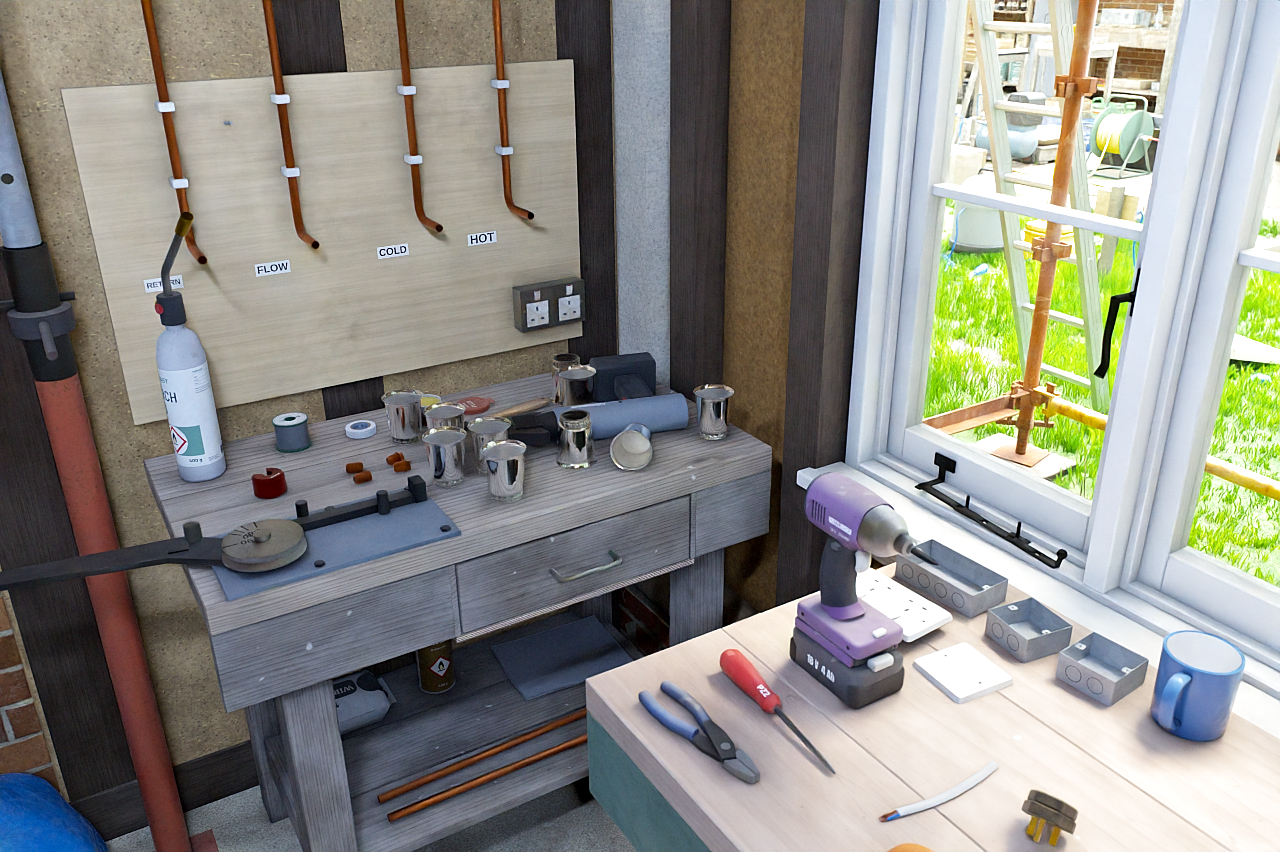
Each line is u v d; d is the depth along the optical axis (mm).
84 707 1972
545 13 1989
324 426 1969
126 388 1803
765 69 1827
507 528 1628
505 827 2116
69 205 1683
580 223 2177
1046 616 1342
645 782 1181
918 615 1343
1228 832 1038
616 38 2082
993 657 1301
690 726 1165
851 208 1672
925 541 1493
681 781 1108
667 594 2405
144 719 1845
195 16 1686
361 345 1997
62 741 1972
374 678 2071
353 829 1700
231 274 1828
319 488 1736
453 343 2097
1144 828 1043
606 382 2040
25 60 1588
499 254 2084
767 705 1195
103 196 1684
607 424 1872
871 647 1189
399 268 1985
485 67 1941
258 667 1484
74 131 1633
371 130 1871
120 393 1820
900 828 1046
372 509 1634
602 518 1721
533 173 2063
